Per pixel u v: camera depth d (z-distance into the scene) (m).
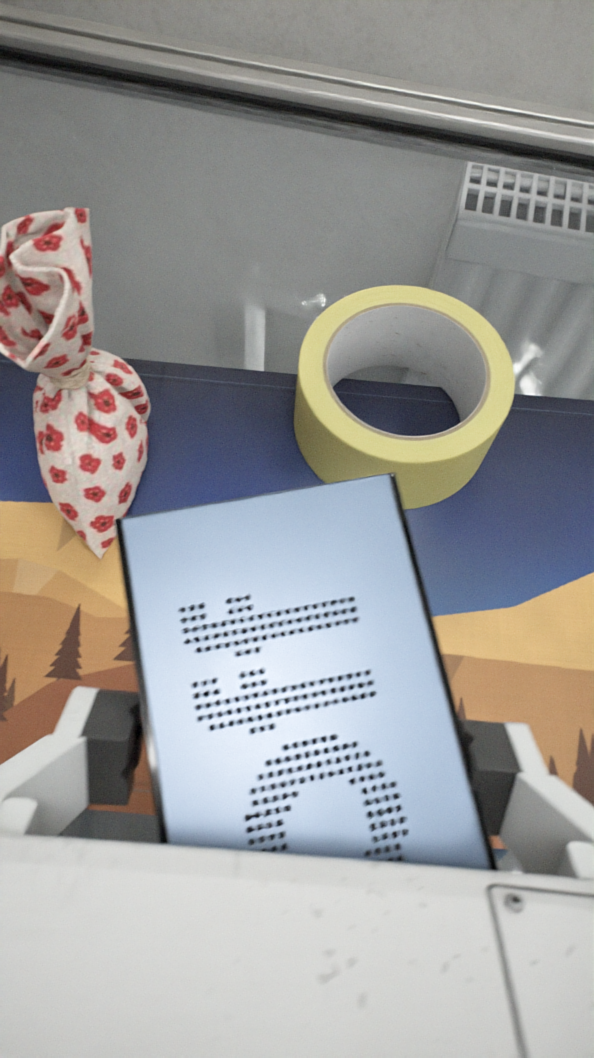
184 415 0.397
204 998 0.094
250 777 0.148
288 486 0.381
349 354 0.394
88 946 0.099
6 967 0.096
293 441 0.393
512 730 0.159
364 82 0.501
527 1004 0.097
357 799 0.148
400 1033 0.093
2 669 0.336
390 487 0.168
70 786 0.146
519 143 0.494
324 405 0.345
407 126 0.498
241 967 0.098
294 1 0.584
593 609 0.358
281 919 0.105
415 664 0.157
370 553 0.163
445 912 0.108
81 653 0.340
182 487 0.379
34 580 0.355
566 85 0.594
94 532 0.345
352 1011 0.095
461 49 0.587
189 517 0.162
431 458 0.335
